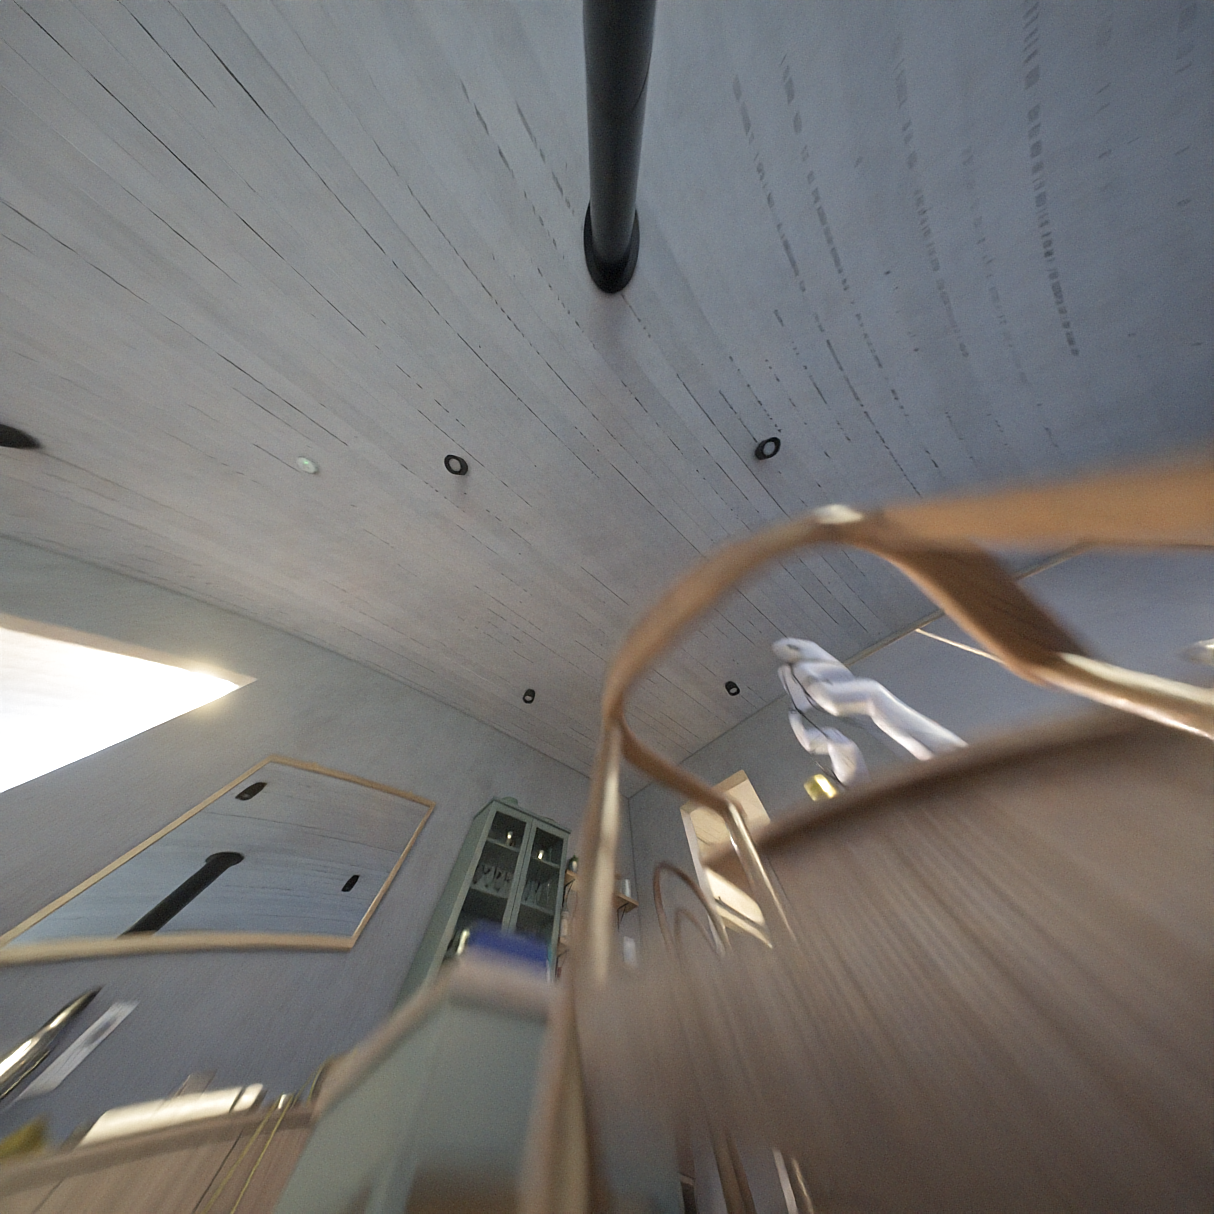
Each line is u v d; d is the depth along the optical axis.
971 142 1.714
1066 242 1.871
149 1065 1.578
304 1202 0.566
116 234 1.832
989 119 1.699
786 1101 0.130
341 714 2.621
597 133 1.253
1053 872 0.107
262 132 1.671
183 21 1.604
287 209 1.743
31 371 2.081
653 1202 0.592
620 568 2.588
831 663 0.945
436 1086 0.495
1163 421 2.243
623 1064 0.167
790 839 0.684
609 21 1.051
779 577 2.650
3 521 2.441
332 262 1.796
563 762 3.848
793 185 1.699
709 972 0.151
